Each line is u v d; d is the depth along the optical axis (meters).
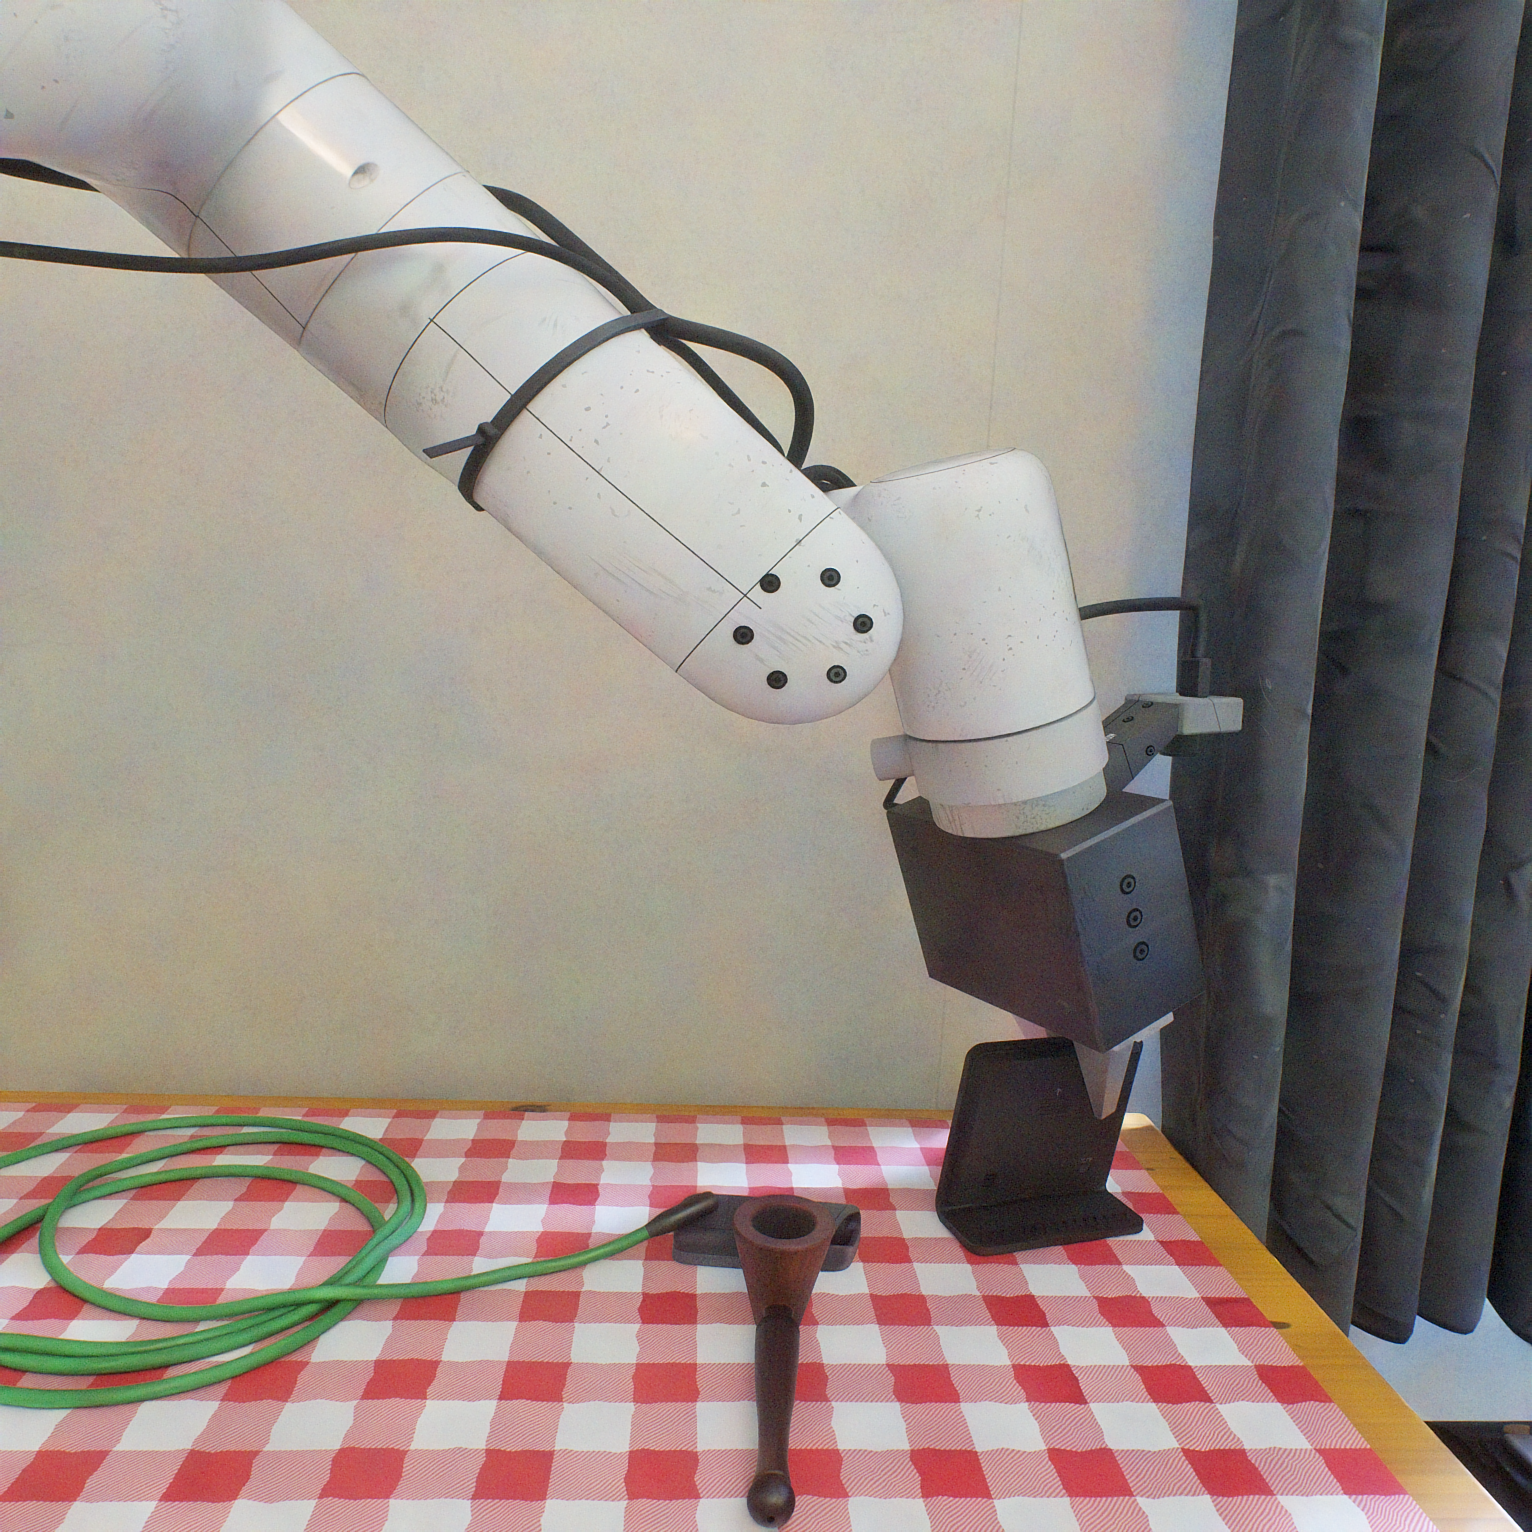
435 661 0.650
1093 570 0.670
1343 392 0.537
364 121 0.359
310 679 0.647
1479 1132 0.600
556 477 0.348
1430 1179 0.591
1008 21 0.631
